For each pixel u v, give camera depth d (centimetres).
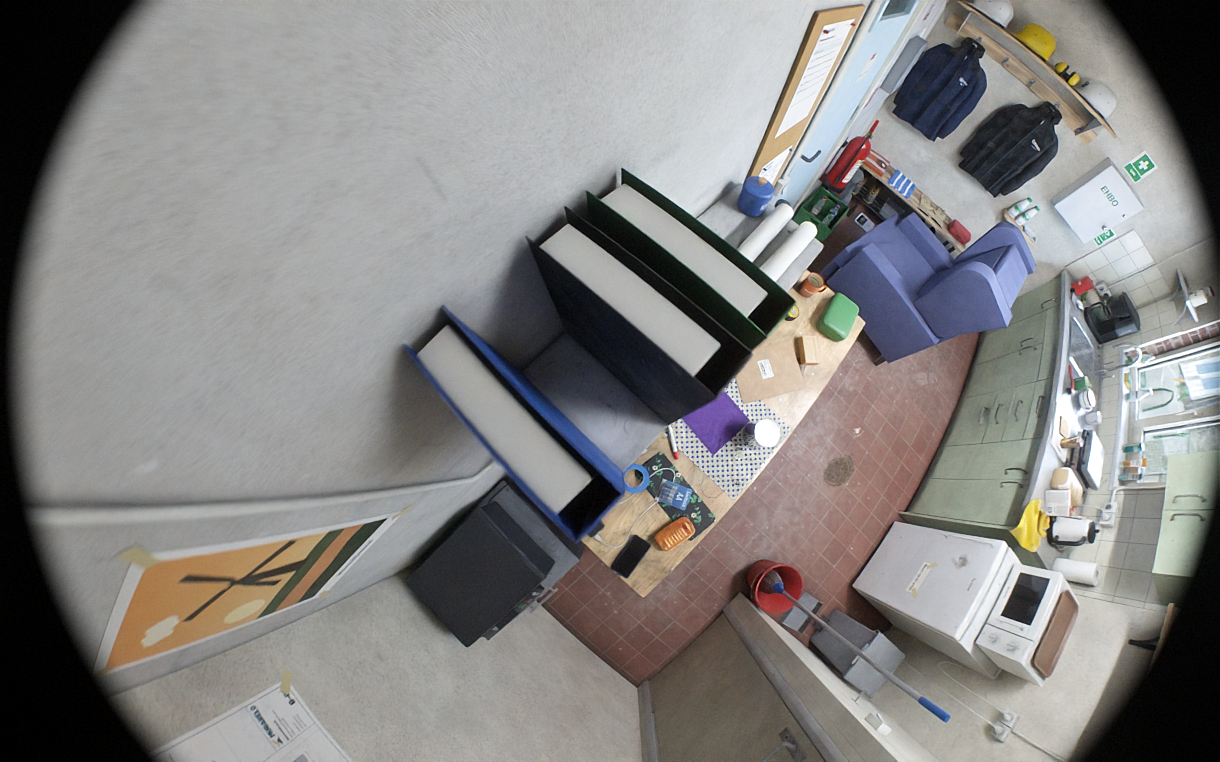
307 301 19.8
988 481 121.5
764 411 117.5
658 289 35.7
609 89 26.9
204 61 5.5
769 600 152.1
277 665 40.0
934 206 190.8
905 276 166.5
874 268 158.9
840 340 120.9
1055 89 70.4
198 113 6.8
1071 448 92.9
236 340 16.1
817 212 229.1
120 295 7.5
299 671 43.4
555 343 65.1
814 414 192.2
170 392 12.7
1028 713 45.1
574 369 63.6
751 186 67.1
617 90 27.6
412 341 33.5
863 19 46.0
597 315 38.5
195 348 13.4
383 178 18.5
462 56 15.7
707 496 109.7
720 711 96.3
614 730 103.3
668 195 54.7
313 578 48.5
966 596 89.2
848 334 118.9
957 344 205.3
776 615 158.5
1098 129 61.6
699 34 27.2
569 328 59.6
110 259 6.3
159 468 13.5
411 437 47.5
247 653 36.1
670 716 111.3
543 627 145.1
